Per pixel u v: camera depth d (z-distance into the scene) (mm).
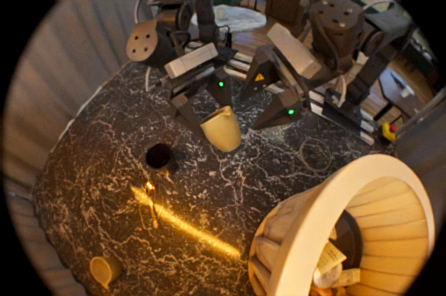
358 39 146
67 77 441
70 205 396
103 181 444
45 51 282
